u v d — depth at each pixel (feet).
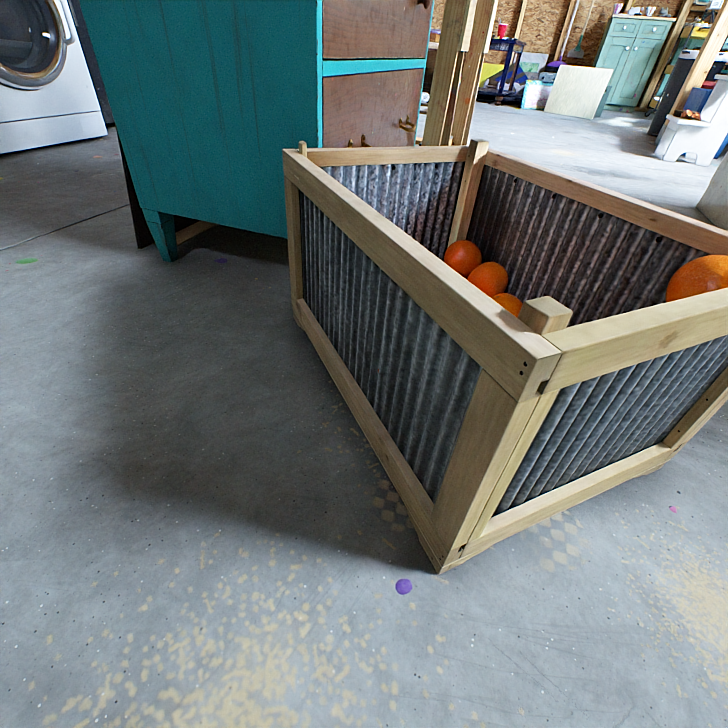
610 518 1.648
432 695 1.159
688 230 1.506
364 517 1.579
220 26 2.004
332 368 2.059
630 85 14.939
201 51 2.105
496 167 2.303
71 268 2.982
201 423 1.898
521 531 1.577
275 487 1.657
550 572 1.459
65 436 1.787
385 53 2.762
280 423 1.931
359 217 1.347
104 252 3.223
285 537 1.495
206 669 1.171
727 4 7.932
